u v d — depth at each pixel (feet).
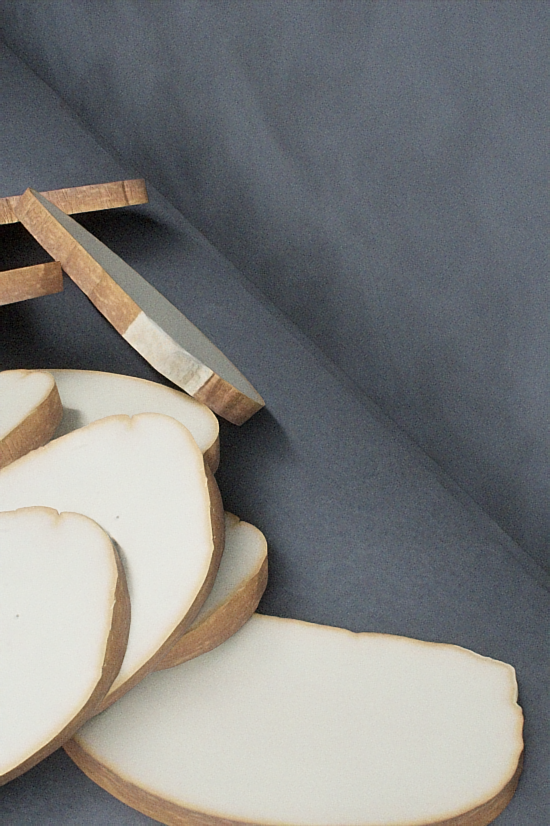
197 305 1.348
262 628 0.954
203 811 0.821
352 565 1.048
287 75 1.175
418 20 0.965
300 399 1.220
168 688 0.905
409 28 0.979
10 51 1.900
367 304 1.176
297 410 1.206
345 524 1.083
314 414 1.202
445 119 0.977
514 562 1.051
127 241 1.446
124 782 0.841
